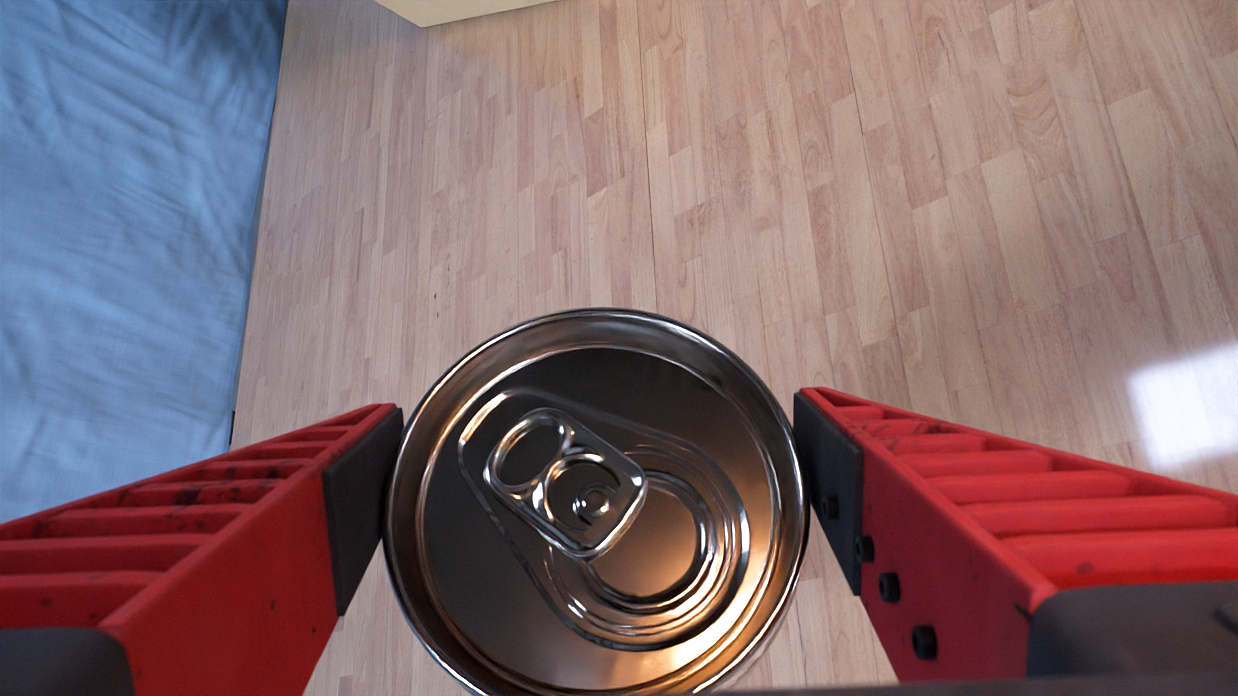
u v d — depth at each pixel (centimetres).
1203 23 31.4
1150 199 31.1
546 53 60.0
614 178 51.7
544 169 56.7
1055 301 32.5
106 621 6.5
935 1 39.4
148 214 81.2
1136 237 31.1
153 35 85.8
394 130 72.7
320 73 86.8
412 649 53.4
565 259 52.9
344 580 11.1
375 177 72.9
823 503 11.9
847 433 11.5
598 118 54.2
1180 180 30.6
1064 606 6.3
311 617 10.2
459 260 60.9
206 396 79.7
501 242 57.9
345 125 79.6
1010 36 36.5
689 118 48.5
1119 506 8.3
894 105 39.5
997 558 7.1
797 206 41.8
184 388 78.6
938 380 34.8
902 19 40.4
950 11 38.8
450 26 70.6
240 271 85.4
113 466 72.7
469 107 65.2
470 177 62.7
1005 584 6.9
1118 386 30.3
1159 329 29.8
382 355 64.7
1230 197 29.4
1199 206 30.0
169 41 86.9
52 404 70.2
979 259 34.9
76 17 81.1
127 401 74.4
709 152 46.8
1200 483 27.9
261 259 85.0
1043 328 32.5
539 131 58.2
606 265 50.2
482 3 65.0
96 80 81.2
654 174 49.3
